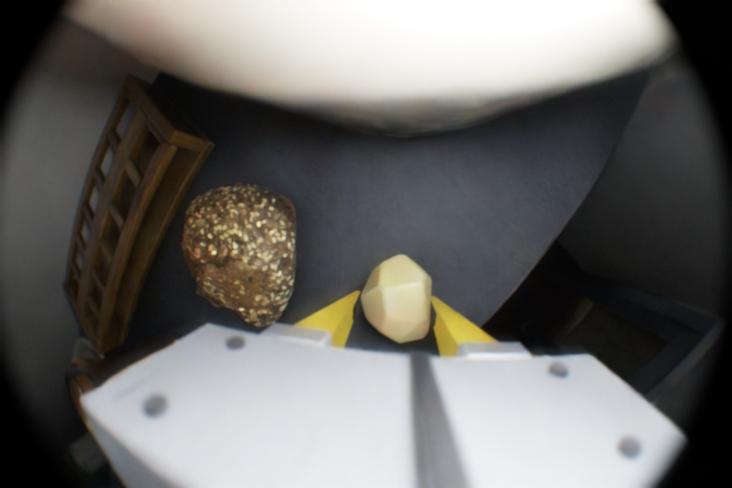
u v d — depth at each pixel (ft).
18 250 0.446
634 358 1.760
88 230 0.766
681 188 0.735
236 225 0.497
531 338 2.576
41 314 0.641
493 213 0.521
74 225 0.622
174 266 0.695
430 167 0.535
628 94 0.405
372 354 0.224
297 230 0.605
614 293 0.973
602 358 2.201
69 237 0.680
